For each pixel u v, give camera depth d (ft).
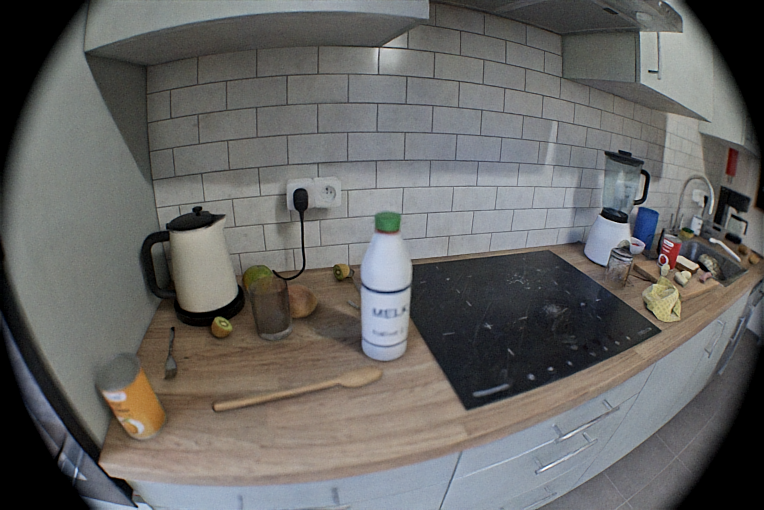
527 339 2.179
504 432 1.583
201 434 1.389
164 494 1.296
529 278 2.995
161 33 1.272
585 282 2.917
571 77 2.860
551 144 3.276
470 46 2.666
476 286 2.857
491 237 3.519
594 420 1.856
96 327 1.392
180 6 1.188
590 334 2.182
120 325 1.694
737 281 2.854
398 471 1.599
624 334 2.141
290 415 1.599
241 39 1.846
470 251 3.515
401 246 1.825
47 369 0.903
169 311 2.349
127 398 1.163
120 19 1.088
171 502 1.340
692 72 2.178
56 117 0.985
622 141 3.535
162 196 2.488
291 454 1.372
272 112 2.504
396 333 1.960
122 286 1.799
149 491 1.265
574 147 3.369
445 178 3.123
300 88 2.486
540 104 3.061
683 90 2.227
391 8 1.495
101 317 1.468
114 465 1.047
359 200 2.996
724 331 3.082
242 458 1.307
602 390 1.788
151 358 1.835
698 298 2.562
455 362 1.995
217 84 2.280
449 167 3.090
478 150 3.096
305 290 2.454
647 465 3.451
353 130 2.739
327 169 2.814
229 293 2.341
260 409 1.612
